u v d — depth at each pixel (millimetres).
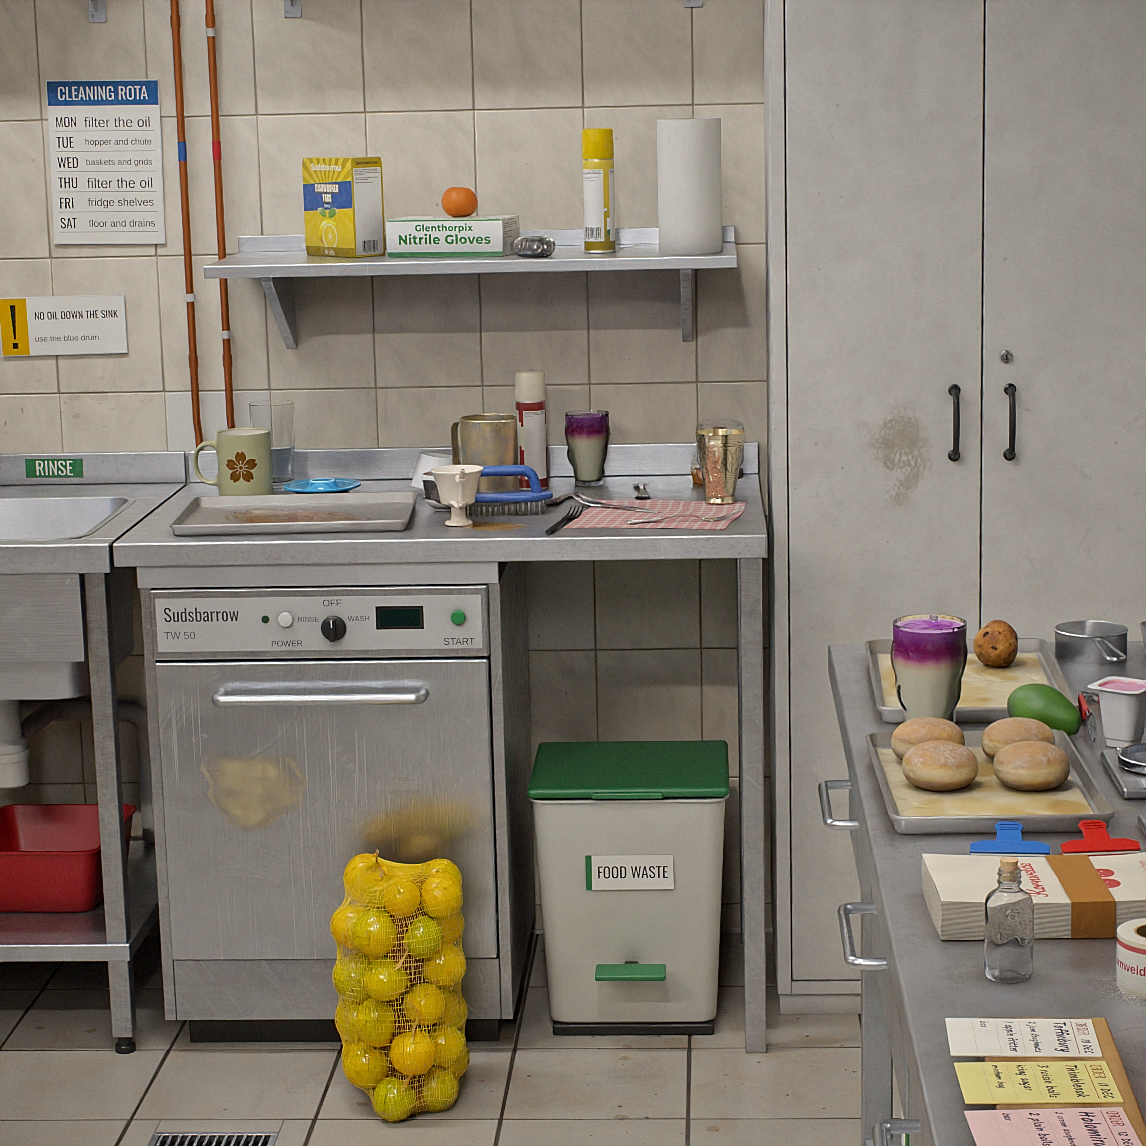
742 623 4169
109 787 4284
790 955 4458
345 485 4643
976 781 2650
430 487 4389
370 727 4221
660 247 4404
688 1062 4286
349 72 4647
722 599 4803
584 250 4467
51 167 4702
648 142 4644
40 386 4790
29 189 4718
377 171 4489
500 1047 4368
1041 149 4166
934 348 4238
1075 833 2476
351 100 4656
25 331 4764
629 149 4648
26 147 4704
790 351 4252
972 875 2242
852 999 4476
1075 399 4243
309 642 4197
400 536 4176
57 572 4188
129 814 4681
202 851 4278
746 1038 4309
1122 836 2463
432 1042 4037
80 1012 4580
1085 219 4184
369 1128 4043
